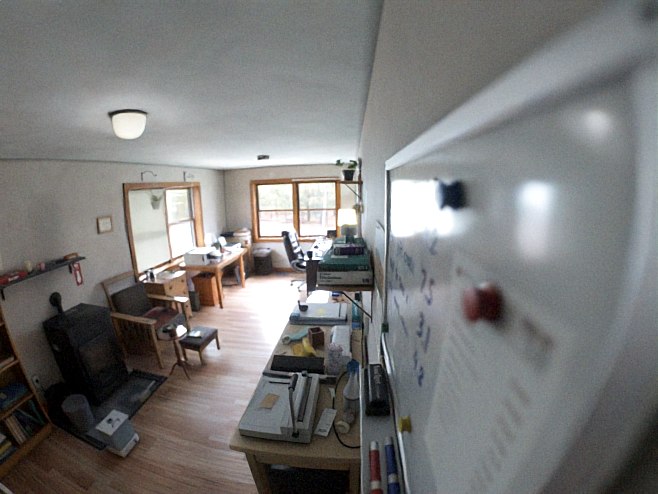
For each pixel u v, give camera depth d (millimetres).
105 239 2649
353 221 5344
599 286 64
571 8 63
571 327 76
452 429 177
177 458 1501
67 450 1218
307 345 1580
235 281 5573
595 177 65
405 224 415
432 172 262
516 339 112
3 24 254
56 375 1736
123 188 2929
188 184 4466
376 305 948
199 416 1977
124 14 448
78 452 1248
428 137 245
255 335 3447
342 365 1476
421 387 285
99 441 1421
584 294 71
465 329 178
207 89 1105
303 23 656
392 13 449
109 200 2701
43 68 517
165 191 3950
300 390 1135
